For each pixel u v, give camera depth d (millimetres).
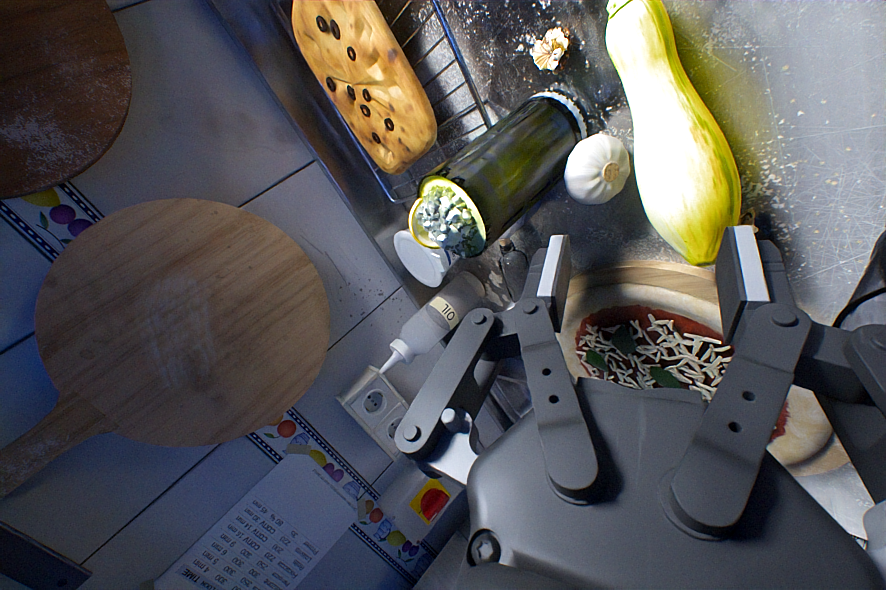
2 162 379
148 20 468
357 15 357
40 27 385
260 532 582
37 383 438
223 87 516
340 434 645
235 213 496
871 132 211
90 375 429
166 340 464
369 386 617
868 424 93
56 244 439
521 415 784
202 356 485
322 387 622
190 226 467
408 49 409
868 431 92
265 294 519
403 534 662
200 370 486
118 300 436
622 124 303
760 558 71
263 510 582
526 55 321
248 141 537
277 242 524
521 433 103
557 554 82
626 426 95
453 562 686
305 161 581
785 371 87
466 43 354
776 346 94
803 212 257
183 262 466
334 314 624
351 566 674
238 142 531
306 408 610
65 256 410
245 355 512
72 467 460
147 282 449
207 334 486
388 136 446
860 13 188
